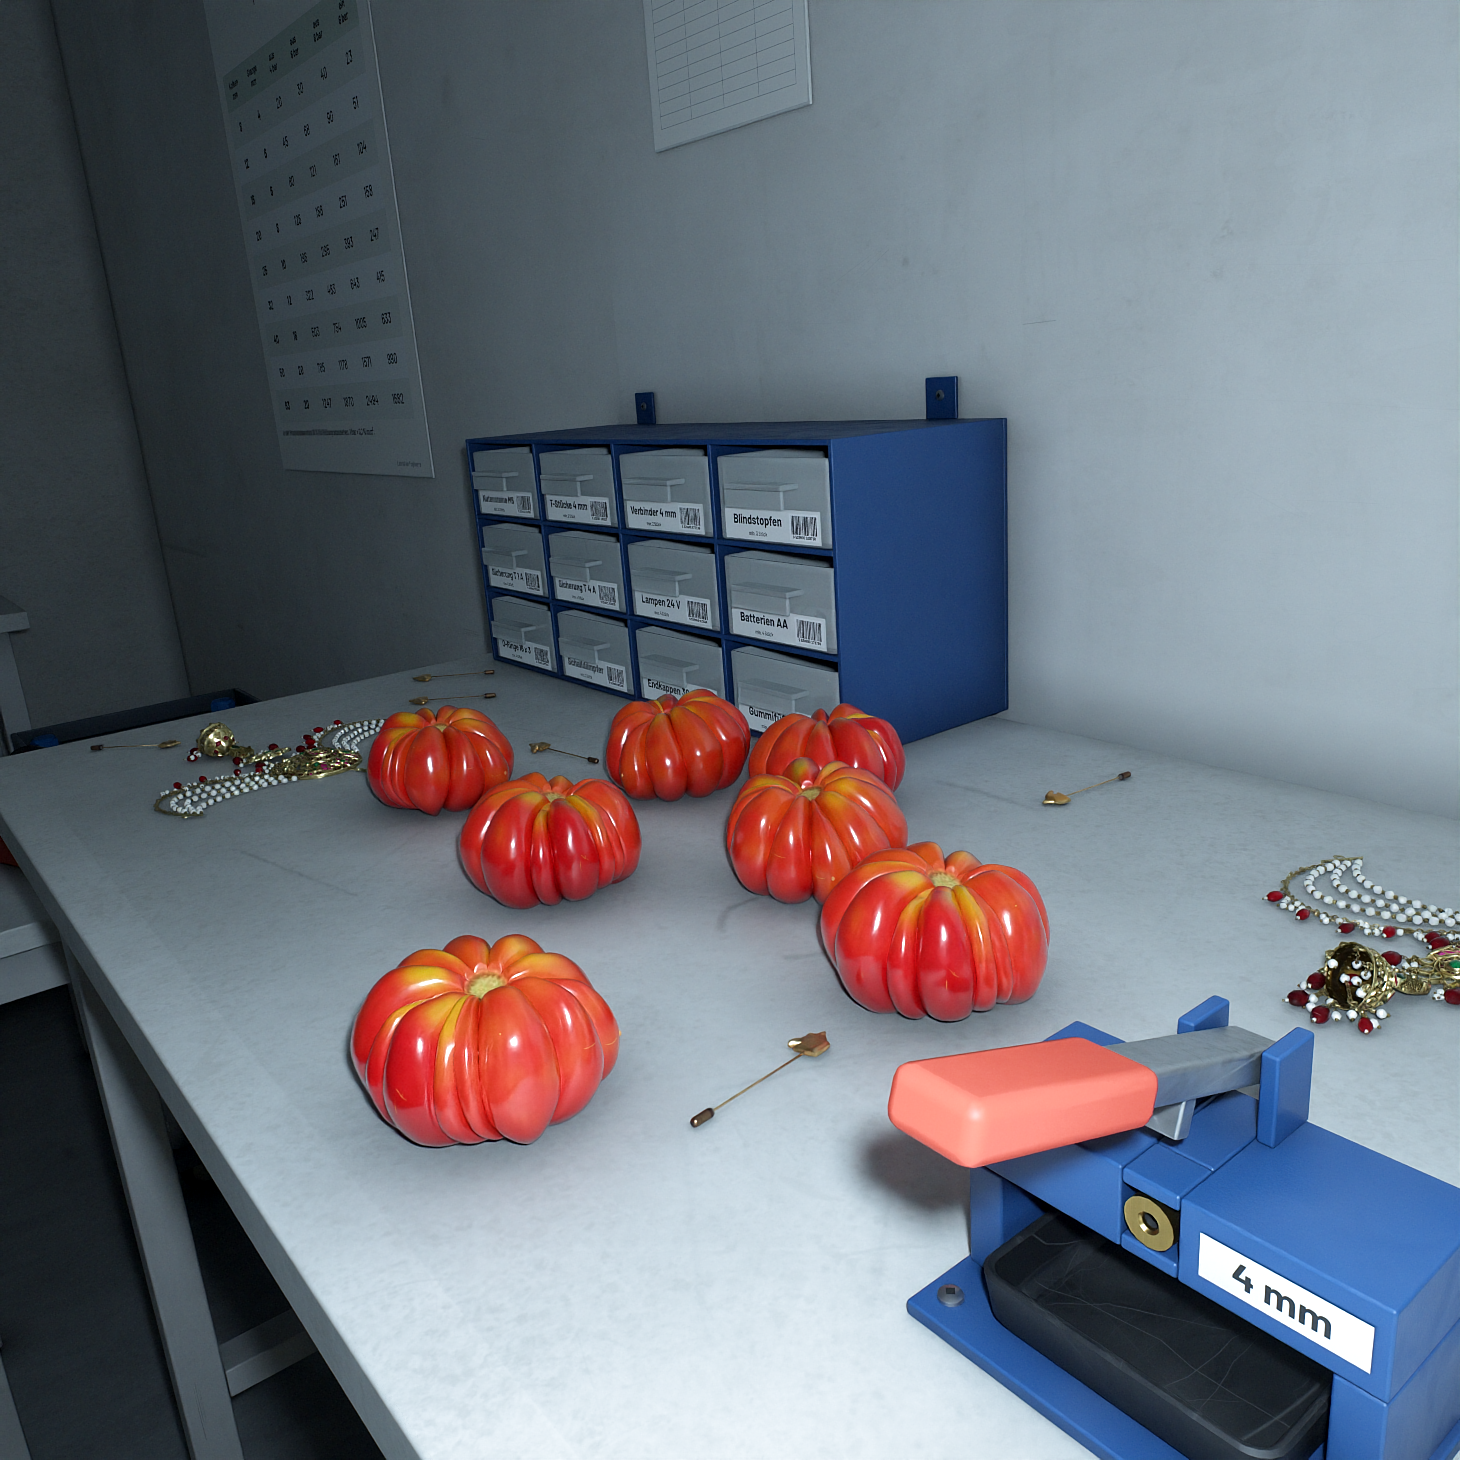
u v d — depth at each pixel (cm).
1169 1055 28.2
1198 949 53.4
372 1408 33.9
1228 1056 29.2
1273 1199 28.4
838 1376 32.3
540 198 125.1
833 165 92.4
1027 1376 31.2
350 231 162.4
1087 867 62.5
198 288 219.7
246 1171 42.7
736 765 76.4
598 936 58.7
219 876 69.6
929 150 85.1
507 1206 39.9
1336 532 68.9
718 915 60.1
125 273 255.8
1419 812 66.5
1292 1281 26.7
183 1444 141.0
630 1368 33.0
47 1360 155.0
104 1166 194.1
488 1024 41.4
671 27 102.8
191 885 68.6
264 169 181.2
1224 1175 29.3
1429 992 48.6
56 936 111.5
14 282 258.9
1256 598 73.6
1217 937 54.3
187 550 267.7
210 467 239.5
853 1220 38.1
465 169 135.7
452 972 44.0
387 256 155.4
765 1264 36.5
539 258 127.9
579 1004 43.2
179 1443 141.1
